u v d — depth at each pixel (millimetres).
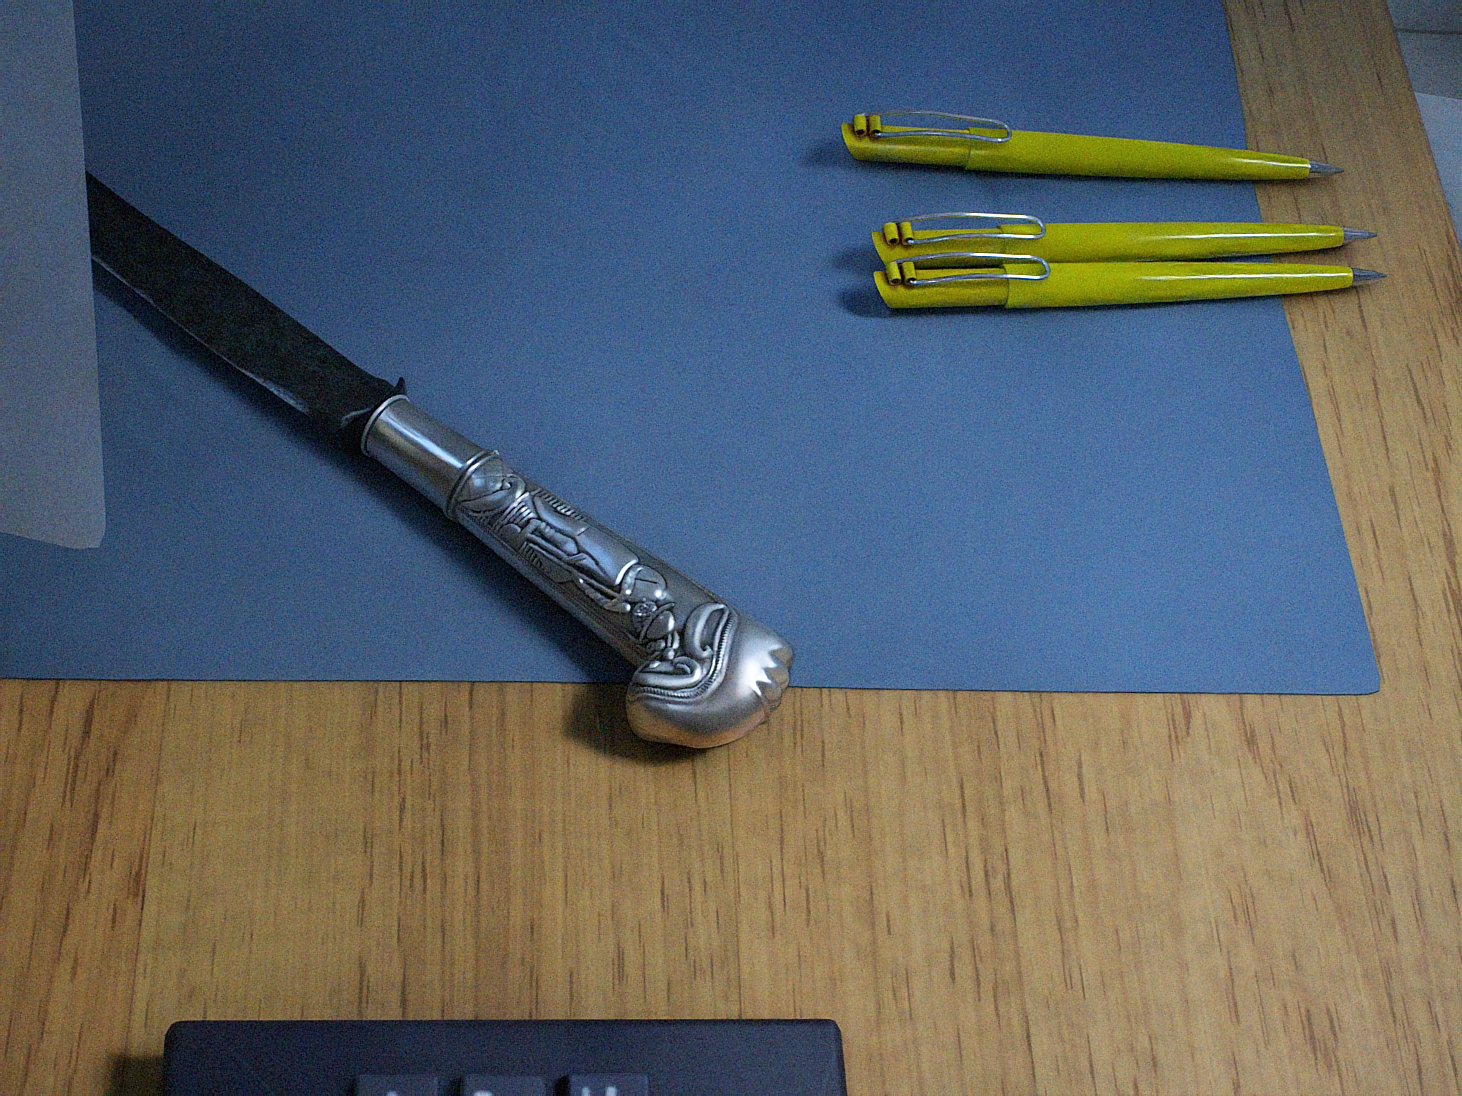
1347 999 472
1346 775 504
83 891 456
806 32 622
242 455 521
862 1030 457
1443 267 597
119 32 594
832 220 583
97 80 584
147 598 496
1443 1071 465
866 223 583
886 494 534
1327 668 519
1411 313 587
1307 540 539
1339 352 576
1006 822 488
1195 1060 461
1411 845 495
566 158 585
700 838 478
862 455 540
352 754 481
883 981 464
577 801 480
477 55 603
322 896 461
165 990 446
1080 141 593
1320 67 637
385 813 473
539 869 470
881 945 468
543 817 477
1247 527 540
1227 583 530
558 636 502
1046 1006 464
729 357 553
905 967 466
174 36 596
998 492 538
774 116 602
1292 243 587
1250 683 514
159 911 456
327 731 483
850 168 594
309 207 566
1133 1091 456
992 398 554
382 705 488
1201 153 598
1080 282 566
